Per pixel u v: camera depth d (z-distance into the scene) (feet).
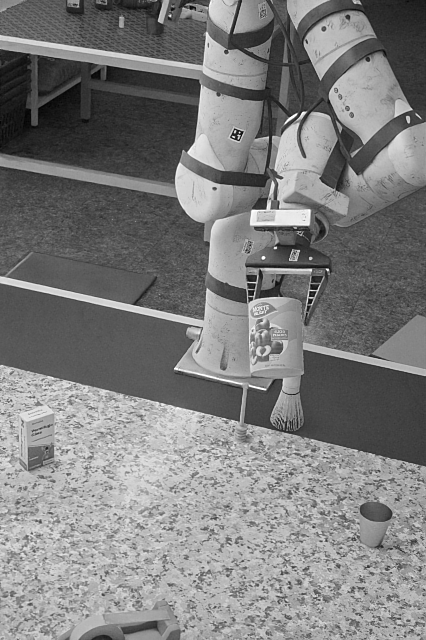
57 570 5.129
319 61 5.517
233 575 5.183
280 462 6.005
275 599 5.060
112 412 6.320
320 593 5.116
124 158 17.020
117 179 14.338
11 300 7.442
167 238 14.518
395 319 12.953
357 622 4.967
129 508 5.567
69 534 5.359
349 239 14.902
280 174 5.527
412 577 5.258
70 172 14.490
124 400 6.439
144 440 6.098
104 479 5.763
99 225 14.734
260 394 6.616
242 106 5.844
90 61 13.727
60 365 6.749
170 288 13.252
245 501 5.683
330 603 5.062
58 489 5.662
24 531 5.355
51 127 18.044
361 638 4.881
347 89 5.451
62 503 5.565
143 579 5.116
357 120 5.463
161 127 18.427
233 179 6.014
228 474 5.876
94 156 17.006
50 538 5.324
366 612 5.027
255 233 6.352
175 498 5.664
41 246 14.034
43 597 4.967
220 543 5.378
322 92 5.627
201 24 15.098
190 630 4.851
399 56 23.592
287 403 6.328
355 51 5.417
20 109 17.386
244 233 6.359
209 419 6.326
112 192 15.779
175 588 5.078
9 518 5.433
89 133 17.917
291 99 20.324
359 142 18.458
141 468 5.869
